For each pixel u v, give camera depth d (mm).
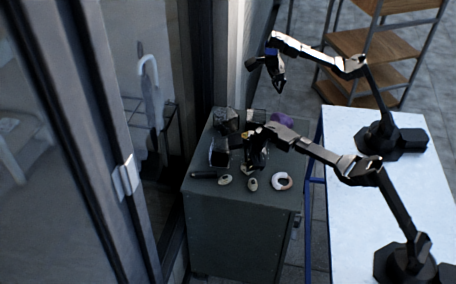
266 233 1403
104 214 809
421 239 1065
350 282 1147
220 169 1377
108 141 772
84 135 676
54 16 541
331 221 1304
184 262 1730
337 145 1577
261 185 1328
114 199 847
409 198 1386
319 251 1945
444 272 1121
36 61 536
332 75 2666
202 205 1364
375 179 1004
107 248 895
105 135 755
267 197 1291
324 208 2141
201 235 1510
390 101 2773
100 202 781
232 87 1762
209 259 1635
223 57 1523
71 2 574
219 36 1461
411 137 1545
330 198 1376
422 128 1588
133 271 1051
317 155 1092
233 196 1290
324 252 1941
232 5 1437
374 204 1362
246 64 1369
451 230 1291
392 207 1029
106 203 810
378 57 2432
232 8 1447
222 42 1476
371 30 2159
